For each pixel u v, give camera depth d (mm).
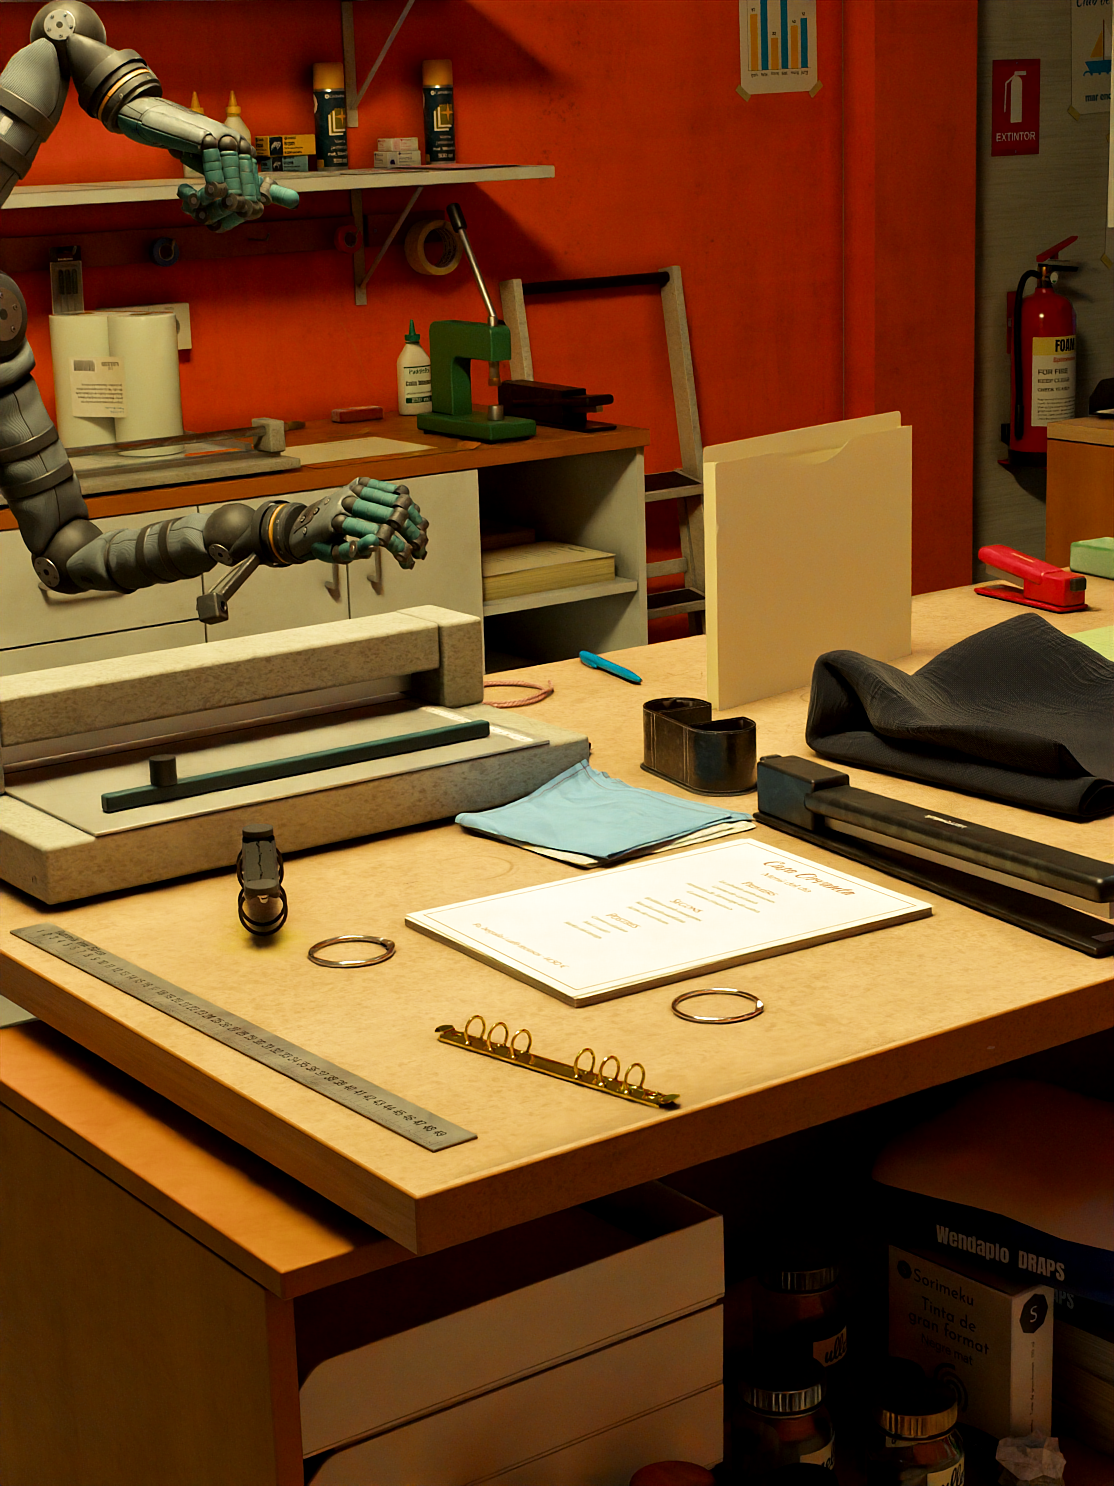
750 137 5449
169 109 2154
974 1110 1994
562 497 4906
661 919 1777
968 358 5797
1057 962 1689
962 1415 1921
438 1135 1437
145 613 4153
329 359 4955
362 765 2021
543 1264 1755
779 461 2391
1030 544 6165
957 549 5887
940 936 1747
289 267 4868
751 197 5480
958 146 5662
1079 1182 1867
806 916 1774
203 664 2064
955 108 5636
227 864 1929
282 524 2507
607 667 2543
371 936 1769
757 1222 2218
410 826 2043
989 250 5911
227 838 1925
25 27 4481
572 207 5218
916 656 2579
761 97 5446
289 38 4780
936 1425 1775
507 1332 1651
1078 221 6060
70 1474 1698
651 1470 1703
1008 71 5840
